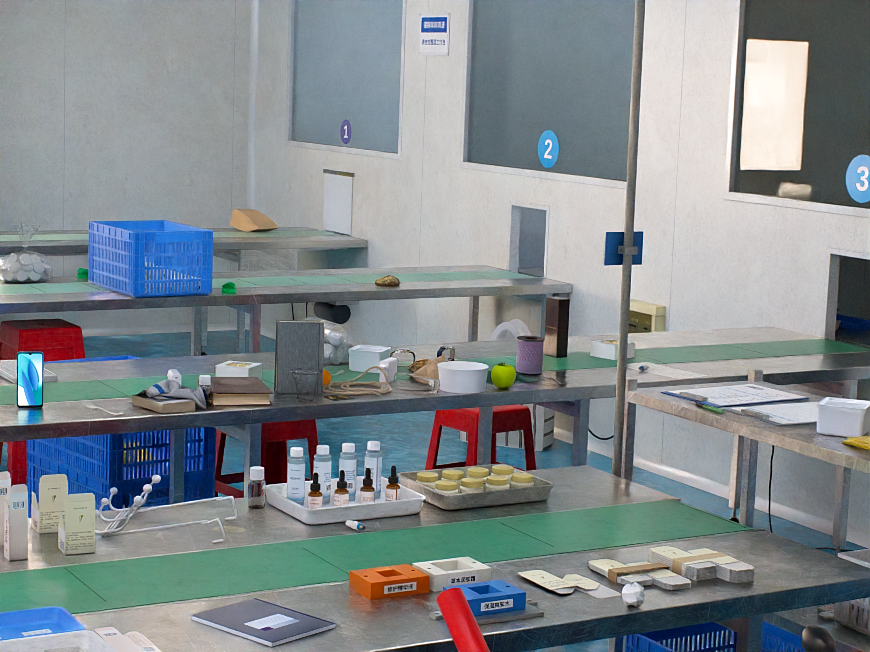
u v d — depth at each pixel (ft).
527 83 32.906
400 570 11.382
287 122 37.280
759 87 26.624
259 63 38.430
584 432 19.573
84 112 36.871
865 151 27.865
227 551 12.061
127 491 20.081
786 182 27.149
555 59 33.137
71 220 37.064
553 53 33.096
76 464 20.515
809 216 23.497
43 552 11.889
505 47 32.559
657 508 13.711
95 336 37.502
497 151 32.792
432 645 10.333
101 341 36.869
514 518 13.243
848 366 21.021
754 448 16.288
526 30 32.731
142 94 37.444
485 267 30.232
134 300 24.694
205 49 38.003
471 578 11.453
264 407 17.202
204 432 20.621
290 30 36.993
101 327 37.729
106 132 37.170
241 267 33.496
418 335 32.815
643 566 11.848
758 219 24.393
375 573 11.293
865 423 13.776
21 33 35.977
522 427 23.127
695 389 15.563
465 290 27.365
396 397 17.980
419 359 20.388
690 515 13.527
